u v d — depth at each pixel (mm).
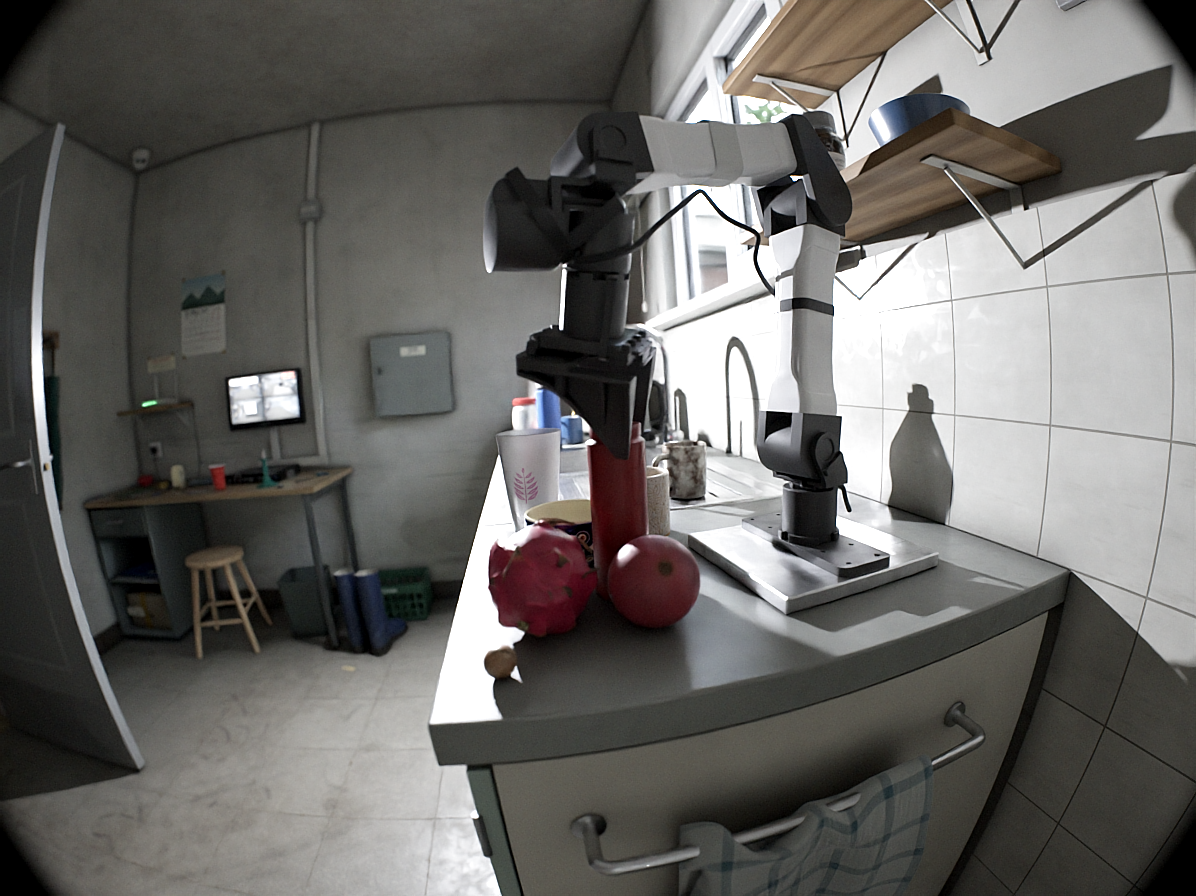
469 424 2405
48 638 877
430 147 2186
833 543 493
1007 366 456
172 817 843
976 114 417
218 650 1815
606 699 310
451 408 2296
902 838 296
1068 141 307
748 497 809
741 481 942
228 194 2026
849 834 279
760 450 519
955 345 535
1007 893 349
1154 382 270
